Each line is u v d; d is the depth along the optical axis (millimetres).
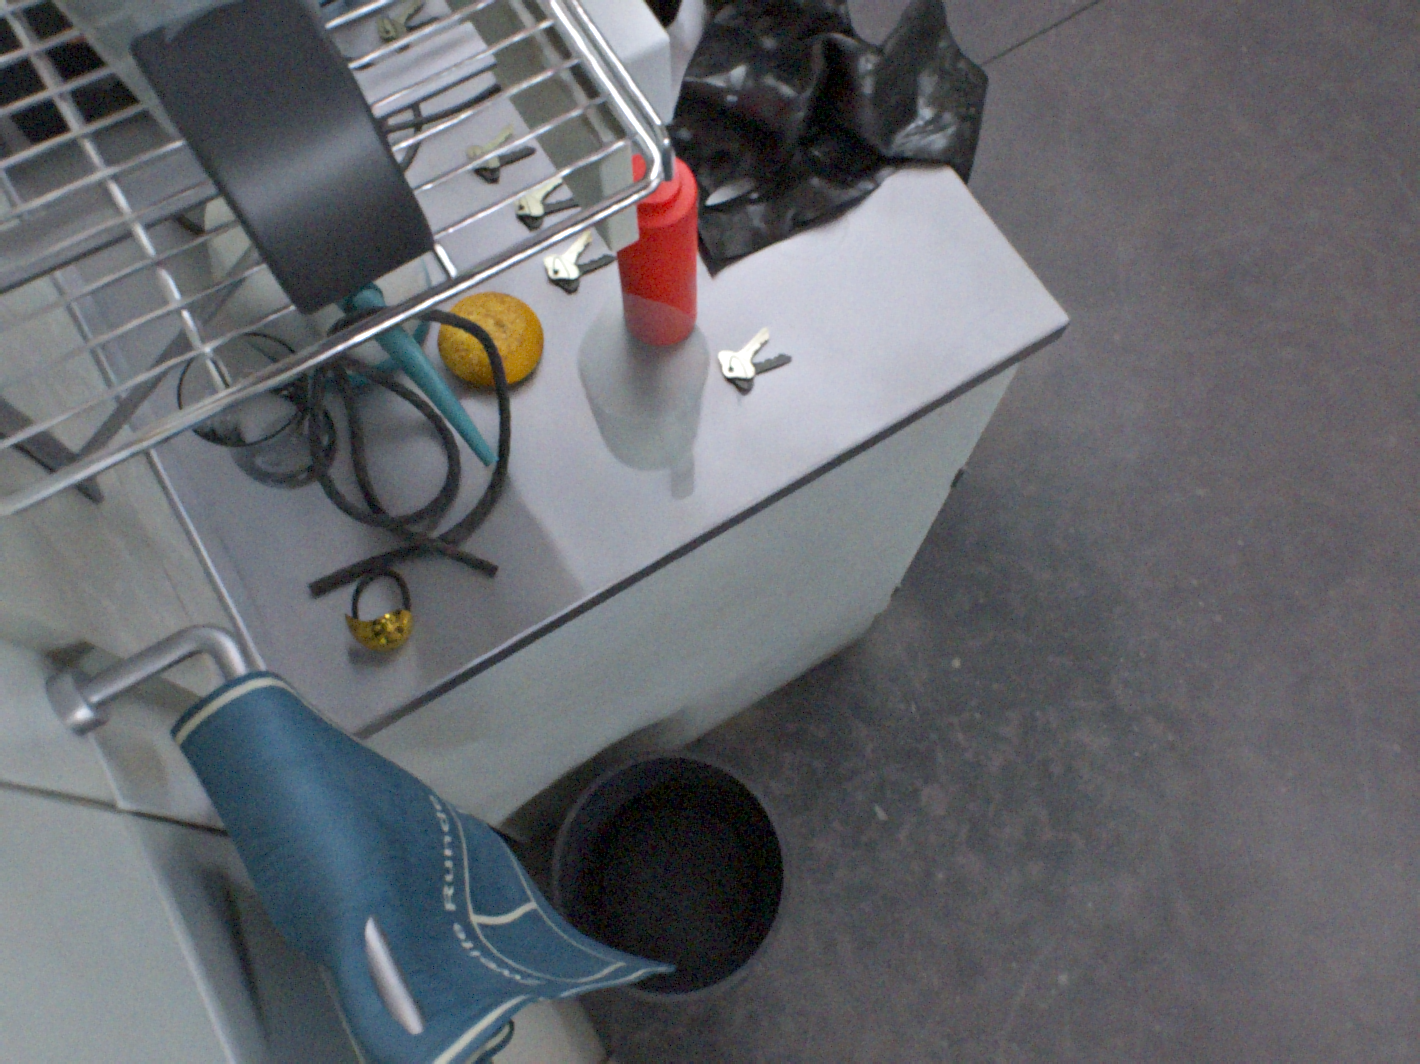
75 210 487
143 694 572
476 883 662
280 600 829
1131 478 1830
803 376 887
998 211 1983
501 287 910
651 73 548
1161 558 1788
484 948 617
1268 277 1943
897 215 932
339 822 461
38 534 518
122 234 484
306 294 450
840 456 872
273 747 467
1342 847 1656
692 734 1641
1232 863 1647
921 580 1775
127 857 460
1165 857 1649
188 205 488
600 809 1433
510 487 857
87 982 384
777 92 876
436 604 828
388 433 870
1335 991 1598
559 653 926
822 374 888
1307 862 1649
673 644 1115
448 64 512
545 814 1530
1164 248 1960
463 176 942
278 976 544
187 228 920
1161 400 1872
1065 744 1697
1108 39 2093
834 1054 1565
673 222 748
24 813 404
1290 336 1909
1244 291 1935
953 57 995
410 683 810
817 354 893
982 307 906
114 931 418
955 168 952
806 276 915
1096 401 1872
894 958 1603
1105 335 1909
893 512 1151
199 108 407
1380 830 1664
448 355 864
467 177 941
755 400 880
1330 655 1742
